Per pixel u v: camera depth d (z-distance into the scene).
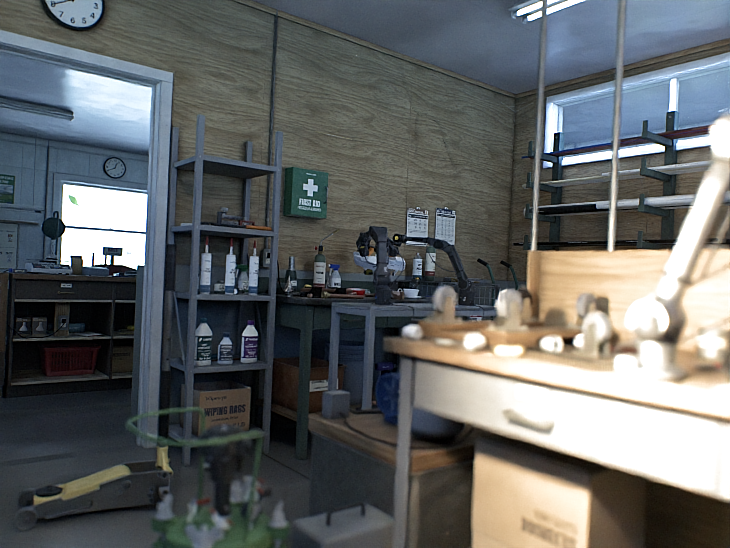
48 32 2.966
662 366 1.094
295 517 2.468
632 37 3.912
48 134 7.677
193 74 3.427
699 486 0.993
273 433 3.743
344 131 4.093
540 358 1.289
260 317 3.623
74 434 3.524
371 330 2.849
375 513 1.715
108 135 7.576
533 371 1.212
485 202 5.006
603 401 1.133
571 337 1.644
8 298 4.458
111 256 6.798
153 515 2.424
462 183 4.828
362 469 1.884
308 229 3.938
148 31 3.264
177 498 2.615
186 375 3.054
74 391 4.661
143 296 3.380
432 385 1.496
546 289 1.946
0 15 2.839
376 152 4.271
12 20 2.870
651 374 1.086
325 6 3.662
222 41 3.529
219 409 3.222
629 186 4.361
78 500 2.355
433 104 4.601
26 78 5.371
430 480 1.752
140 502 2.462
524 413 1.274
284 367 3.497
